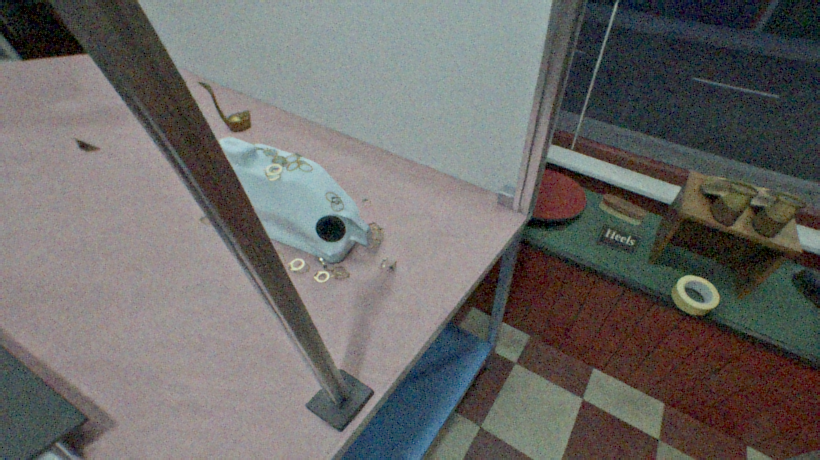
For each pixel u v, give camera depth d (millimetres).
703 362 1097
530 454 1152
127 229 605
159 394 420
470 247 664
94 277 529
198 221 637
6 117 808
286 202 526
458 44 626
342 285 566
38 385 375
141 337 469
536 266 1195
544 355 1429
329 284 565
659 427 1262
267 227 609
